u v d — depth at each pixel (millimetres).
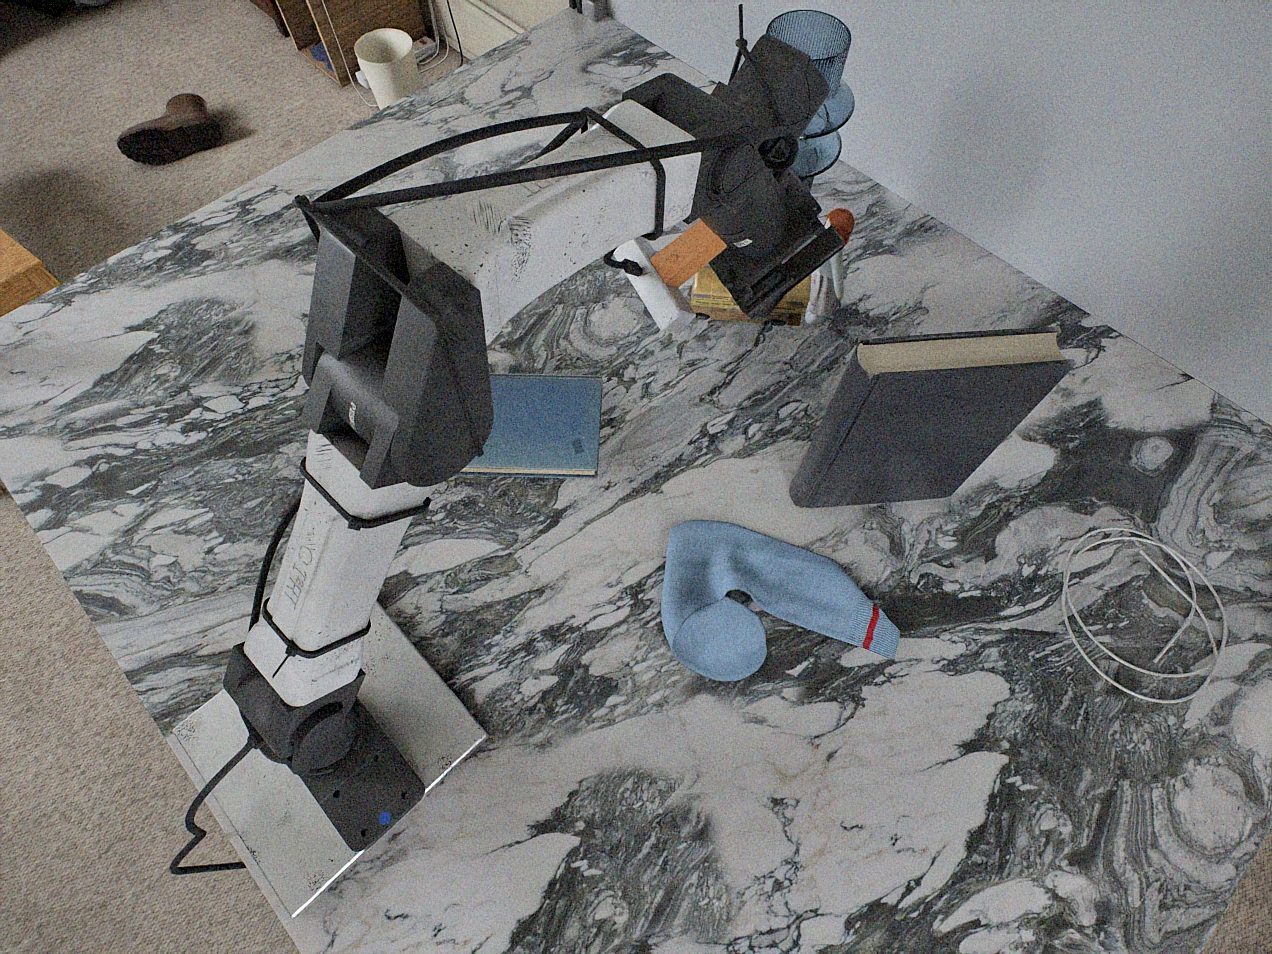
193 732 605
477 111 1001
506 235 347
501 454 723
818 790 598
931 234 894
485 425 395
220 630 660
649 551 697
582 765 607
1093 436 758
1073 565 691
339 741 530
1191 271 724
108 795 1338
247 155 2154
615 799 595
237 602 672
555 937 550
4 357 803
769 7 888
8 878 1275
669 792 597
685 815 589
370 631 645
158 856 1291
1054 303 842
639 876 569
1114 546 700
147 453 746
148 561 691
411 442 351
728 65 995
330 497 395
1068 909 559
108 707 1411
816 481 663
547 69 1045
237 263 869
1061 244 807
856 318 831
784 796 596
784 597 672
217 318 830
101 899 1260
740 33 461
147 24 2460
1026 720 624
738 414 770
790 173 588
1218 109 624
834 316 833
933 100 809
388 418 357
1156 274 751
